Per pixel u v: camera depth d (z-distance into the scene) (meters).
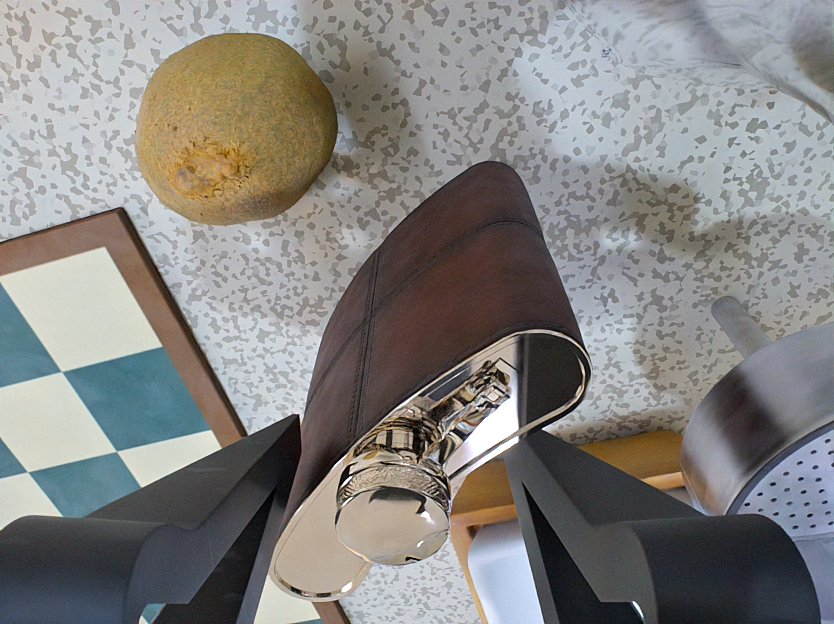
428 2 0.183
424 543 0.128
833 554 0.184
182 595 0.093
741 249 0.220
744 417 0.151
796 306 0.231
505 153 0.204
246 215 0.186
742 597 0.078
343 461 0.136
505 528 0.232
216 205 0.180
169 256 0.223
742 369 0.159
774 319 0.234
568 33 0.187
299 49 0.190
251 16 0.185
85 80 0.194
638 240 0.219
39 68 0.193
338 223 0.217
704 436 0.162
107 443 0.259
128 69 0.193
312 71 0.191
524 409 0.130
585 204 0.213
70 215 0.216
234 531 0.113
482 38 0.188
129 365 0.240
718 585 0.079
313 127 0.182
